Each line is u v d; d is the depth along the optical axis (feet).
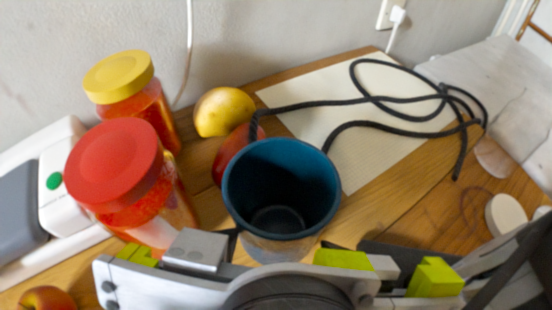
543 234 0.205
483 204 0.882
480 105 1.412
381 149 1.040
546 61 2.451
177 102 1.171
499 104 1.481
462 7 1.987
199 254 0.323
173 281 0.274
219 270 0.315
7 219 0.520
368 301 0.269
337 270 0.278
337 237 0.813
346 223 0.843
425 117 1.133
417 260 0.727
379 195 0.910
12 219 0.523
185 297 0.277
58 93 0.777
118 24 0.755
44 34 0.603
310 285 0.251
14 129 0.726
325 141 1.021
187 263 0.300
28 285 0.624
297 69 1.375
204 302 0.278
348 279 0.270
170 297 0.278
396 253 0.744
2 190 0.576
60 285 0.650
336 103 1.168
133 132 0.514
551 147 1.251
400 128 1.121
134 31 0.811
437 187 0.933
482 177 0.966
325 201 0.608
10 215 0.529
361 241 0.771
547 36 2.188
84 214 0.611
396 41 1.814
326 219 0.485
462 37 2.511
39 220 0.567
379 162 0.999
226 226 0.828
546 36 2.203
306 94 1.238
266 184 0.741
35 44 0.601
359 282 0.267
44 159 0.658
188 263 0.300
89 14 0.664
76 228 0.621
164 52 0.949
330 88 1.276
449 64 1.745
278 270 0.268
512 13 2.612
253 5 1.009
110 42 0.784
